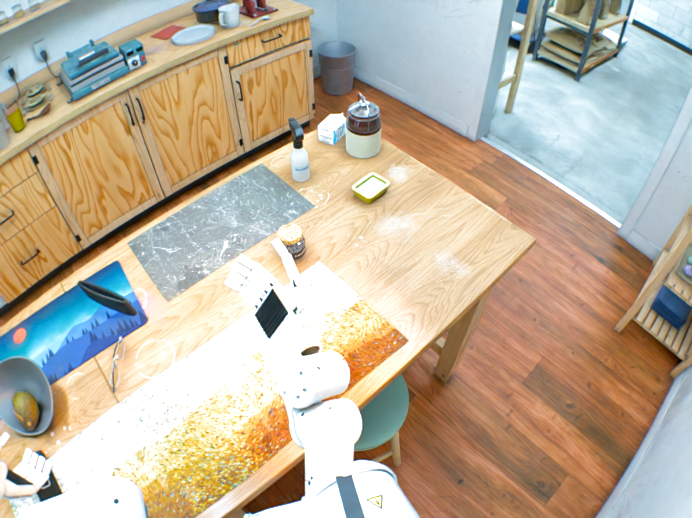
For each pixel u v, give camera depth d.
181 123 2.244
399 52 3.021
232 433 0.864
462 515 1.530
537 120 3.209
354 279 1.121
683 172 1.914
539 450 1.687
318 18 3.145
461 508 1.548
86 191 2.032
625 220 2.374
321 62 3.147
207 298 1.078
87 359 0.951
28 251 1.920
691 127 1.748
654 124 3.350
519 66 2.910
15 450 0.779
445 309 1.068
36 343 0.965
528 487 1.588
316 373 0.671
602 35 4.086
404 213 1.268
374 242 1.199
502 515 1.521
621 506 1.348
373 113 1.315
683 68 4.403
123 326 1.015
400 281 1.119
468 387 1.878
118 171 2.120
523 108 3.310
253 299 0.808
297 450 0.851
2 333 0.977
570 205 2.613
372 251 1.179
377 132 1.365
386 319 1.046
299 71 2.613
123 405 0.887
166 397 0.907
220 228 1.224
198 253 1.167
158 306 1.058
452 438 1.735
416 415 1.800
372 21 3.020
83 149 1.883
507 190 2.677
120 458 0.808
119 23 2.096
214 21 2.200
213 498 0.776
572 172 2.821
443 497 1.579
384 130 3.042
